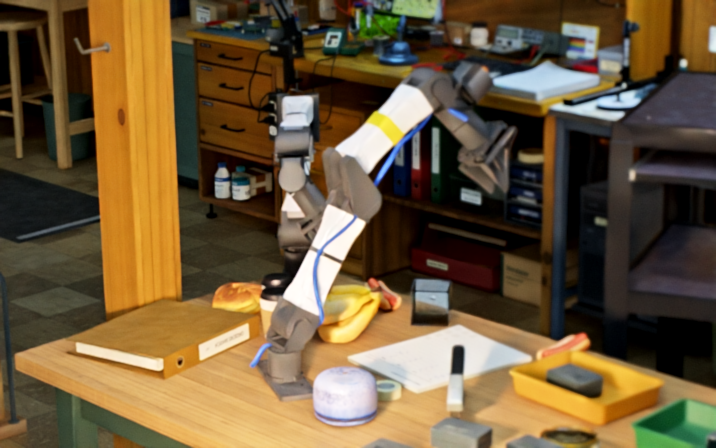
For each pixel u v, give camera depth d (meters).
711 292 4.073
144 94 3.793
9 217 7.294
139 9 3.735
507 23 6.282
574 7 6.043
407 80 3.444
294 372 3.455
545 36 5.976
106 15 3.758
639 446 3.111
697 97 4.188
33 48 8.881
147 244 3.890
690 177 3.899
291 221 3.999
